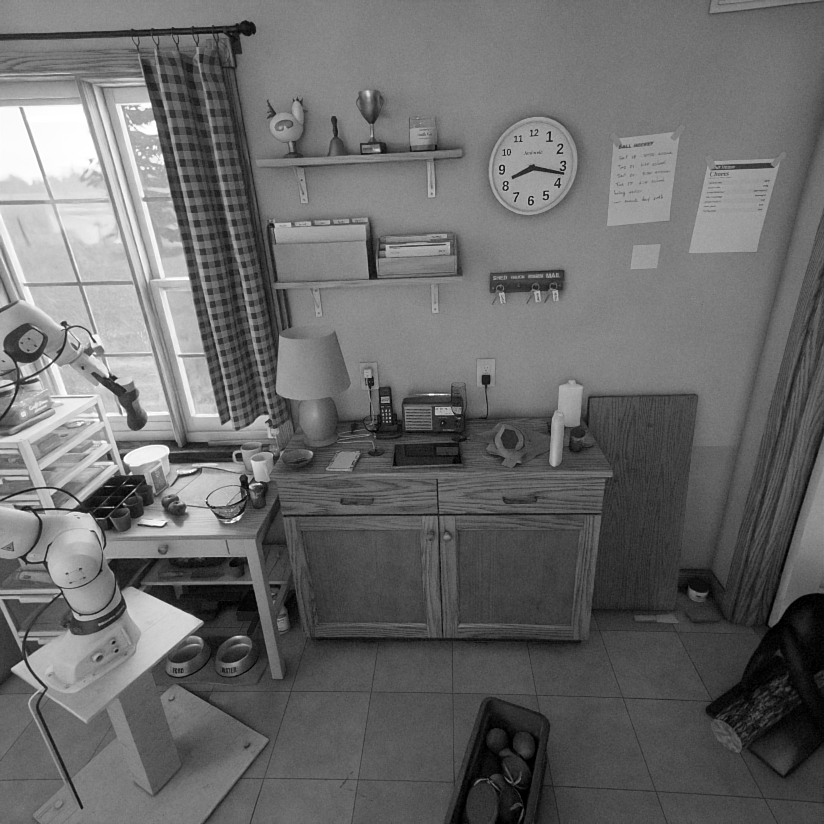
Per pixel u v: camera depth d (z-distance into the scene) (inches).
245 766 68.29
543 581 75.35
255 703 76.86
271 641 77.12
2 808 66.60
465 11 62.14
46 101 71.67
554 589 75.83
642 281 73.35
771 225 69.72
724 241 70.74
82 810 65.06
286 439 85.86
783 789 64.11
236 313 77.05
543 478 67.98
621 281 73.49
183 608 92.58
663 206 69.34
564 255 72.46
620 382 79.54
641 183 68.38
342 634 81.23
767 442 74.51
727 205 68.97
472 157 68.15
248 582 84.36
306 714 74.84
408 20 62.76
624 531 85.54
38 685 54.87
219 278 71.99
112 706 60.89
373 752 69.50
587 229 70.95
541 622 78.51
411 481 69.26
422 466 68.91
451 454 71.35
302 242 68.71
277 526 94.13
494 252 72.77
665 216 69.75
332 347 70.23
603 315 75.54
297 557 75.52
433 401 76.89
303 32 63.81
